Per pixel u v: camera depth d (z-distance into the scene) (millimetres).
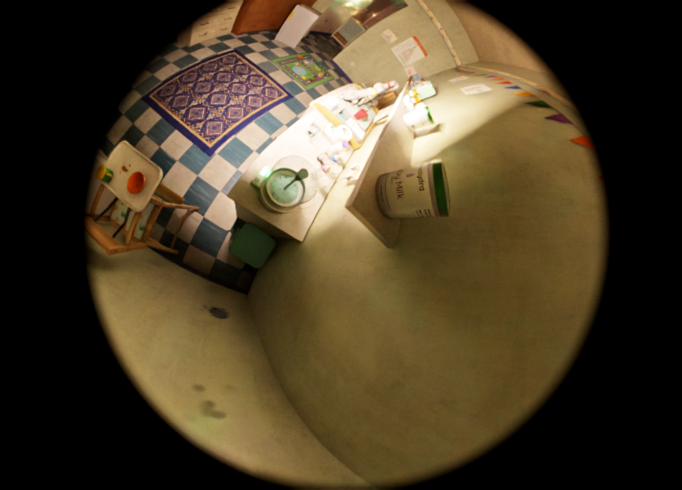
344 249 504
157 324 161
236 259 1108
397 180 261
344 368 259
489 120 293
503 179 217
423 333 212
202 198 851
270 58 923
